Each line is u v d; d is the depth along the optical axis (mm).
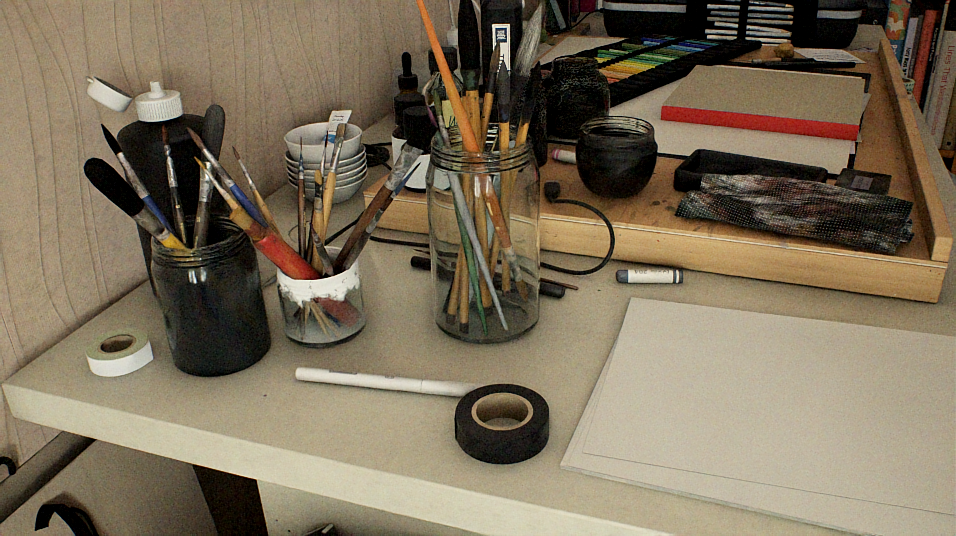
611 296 714
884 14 1857
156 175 664
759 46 1355
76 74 681
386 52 1234
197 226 623
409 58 1110
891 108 1045
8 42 613
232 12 871
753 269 727
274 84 965
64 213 689
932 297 680
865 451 517
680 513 481
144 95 674
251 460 560
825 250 696
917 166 798
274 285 751
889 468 502
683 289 721
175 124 672
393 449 542
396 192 644
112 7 709
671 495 495
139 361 634
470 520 514
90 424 605
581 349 641
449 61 860
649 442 534
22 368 640
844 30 1466
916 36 1863
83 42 684
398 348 651
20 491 672
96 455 718
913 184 803
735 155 841
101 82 659
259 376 622
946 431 531
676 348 631
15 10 615
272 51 952
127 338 652
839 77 1097
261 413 581
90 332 686
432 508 521
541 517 493
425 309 704
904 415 548
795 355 617
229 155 900
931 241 673
